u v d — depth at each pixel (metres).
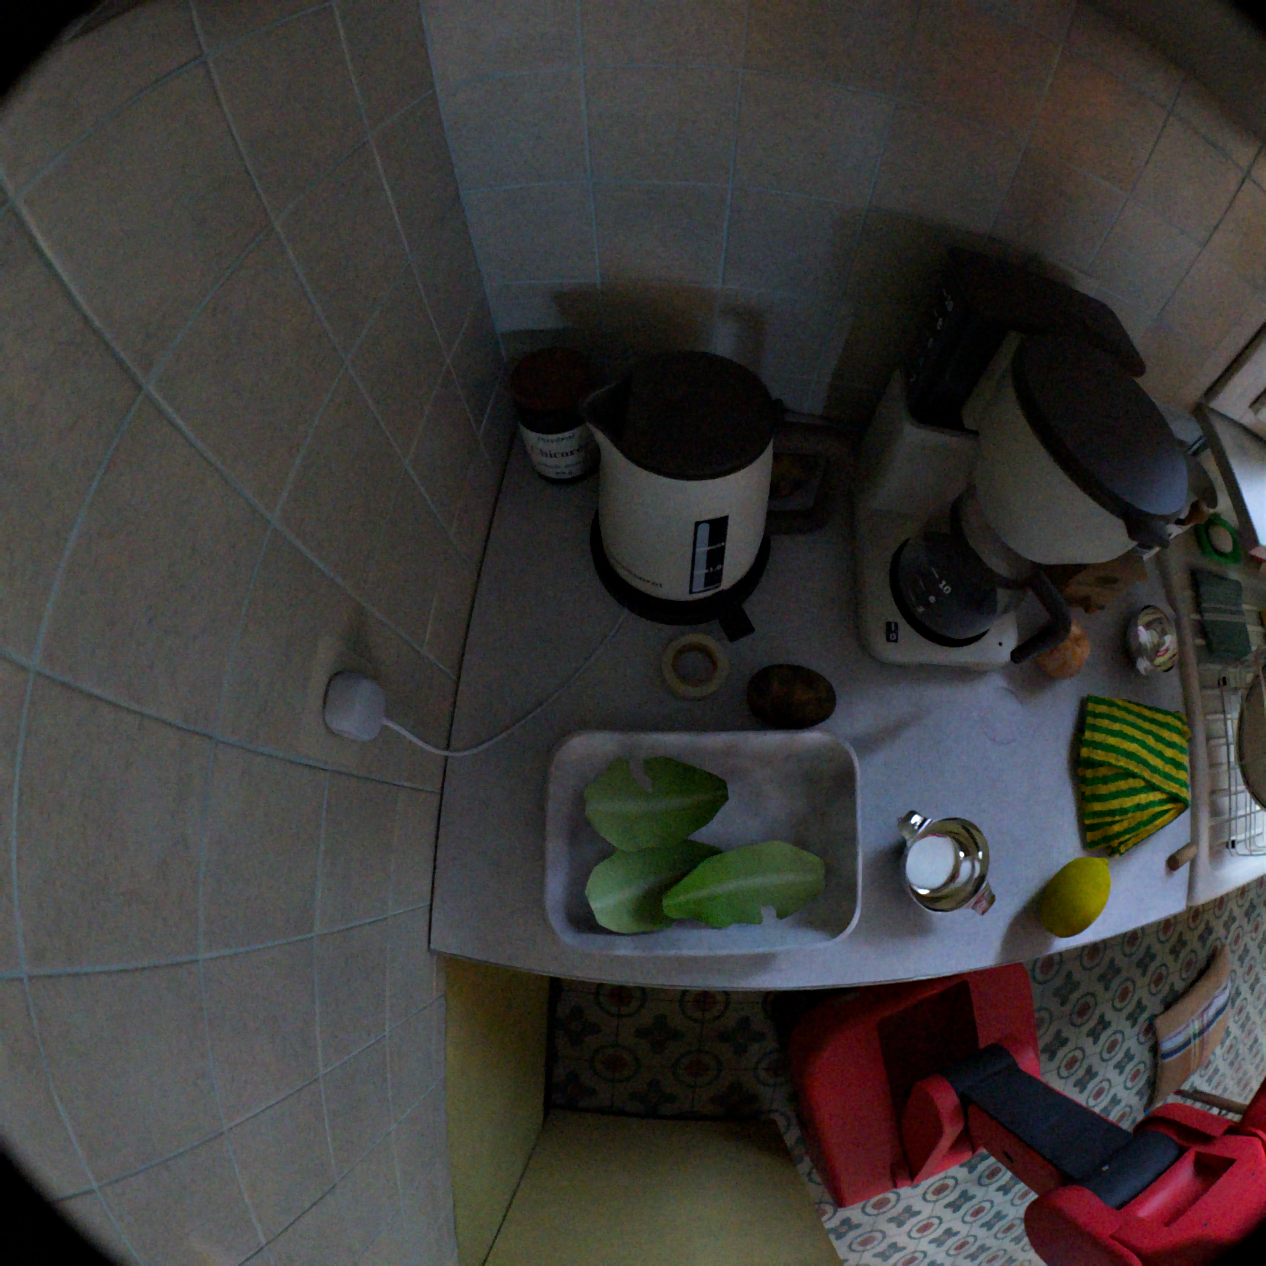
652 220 0.382
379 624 0.362
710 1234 0.510
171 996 0.129
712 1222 0.549
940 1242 0.729
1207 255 0.237
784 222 0.371
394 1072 0.322
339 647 0.310
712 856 0.439
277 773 0.244
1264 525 0.344
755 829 0.473
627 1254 0.444
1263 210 0.147
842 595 0.558
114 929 0.110
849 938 0.442
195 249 0.127
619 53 0.231
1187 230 0.228
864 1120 0.710
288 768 0.255
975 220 0.323
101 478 0.118
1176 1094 0.790
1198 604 0.556
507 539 0.576
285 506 0.242
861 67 0.219
